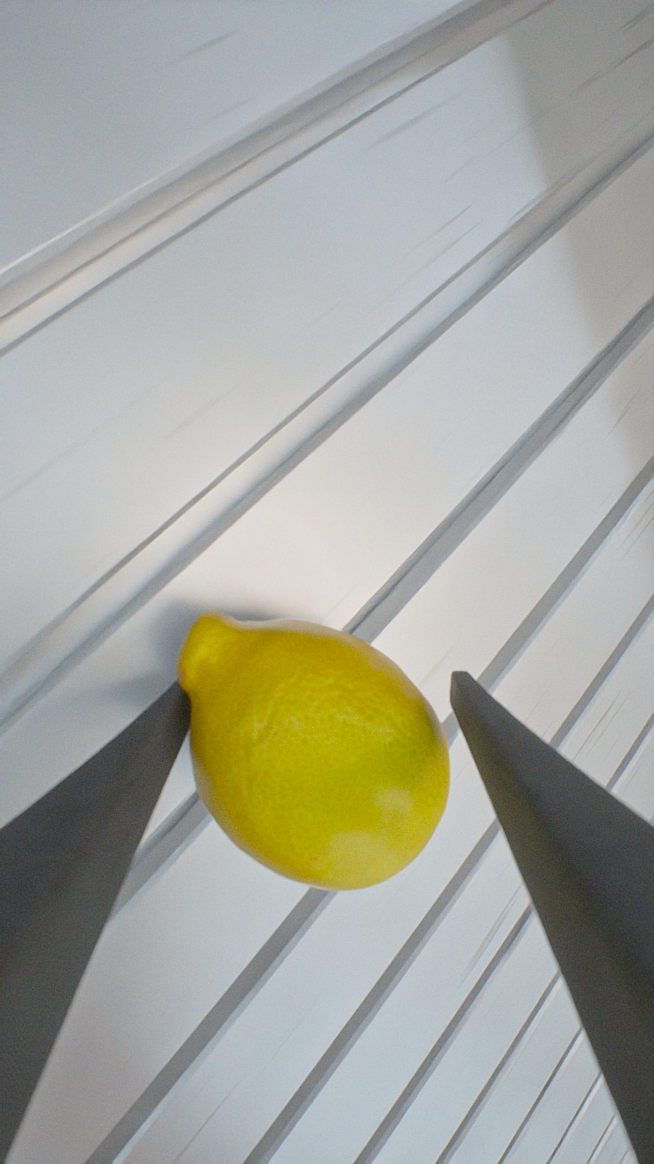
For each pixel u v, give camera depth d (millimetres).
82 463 90
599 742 192
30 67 78
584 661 179
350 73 105
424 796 79
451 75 117
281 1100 138
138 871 115
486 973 183
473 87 120
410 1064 164
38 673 102
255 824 73
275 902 126
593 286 152
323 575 119
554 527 159
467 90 119
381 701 79
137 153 87
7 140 78
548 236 141
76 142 83
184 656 81
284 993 132
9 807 93
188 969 117
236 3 91
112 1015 109
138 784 68
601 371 167
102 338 89
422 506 131
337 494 118
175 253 93
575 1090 229
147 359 93
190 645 81
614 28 141
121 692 100
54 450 88
